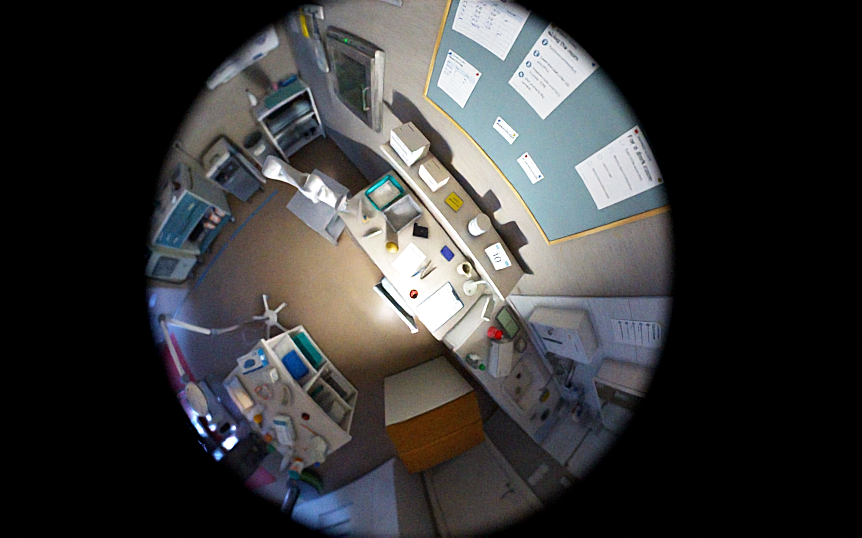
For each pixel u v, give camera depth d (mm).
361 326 1810
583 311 569
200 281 1461
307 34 587
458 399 1125
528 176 492
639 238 253
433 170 720
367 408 1695
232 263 1604
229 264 1593
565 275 599
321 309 1759
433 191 778
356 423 1644
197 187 993
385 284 1435
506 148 491
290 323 1676
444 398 1168
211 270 1522
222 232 1606
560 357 915
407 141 691
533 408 1107
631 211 244
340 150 1997
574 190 378
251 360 831
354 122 1215
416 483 1400
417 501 1108
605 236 360
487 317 907
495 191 680
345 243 1884
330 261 1834
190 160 883
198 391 400
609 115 175
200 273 1472
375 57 534
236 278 1597
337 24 467
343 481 1453
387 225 1226
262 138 1359
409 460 987
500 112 413
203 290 1461
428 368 1722
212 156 966
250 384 857
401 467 1536
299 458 820
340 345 1746
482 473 1200
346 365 1728
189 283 1407
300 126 1736
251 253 1671
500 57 276
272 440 794
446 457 1032
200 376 1265
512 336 1112
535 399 1115
